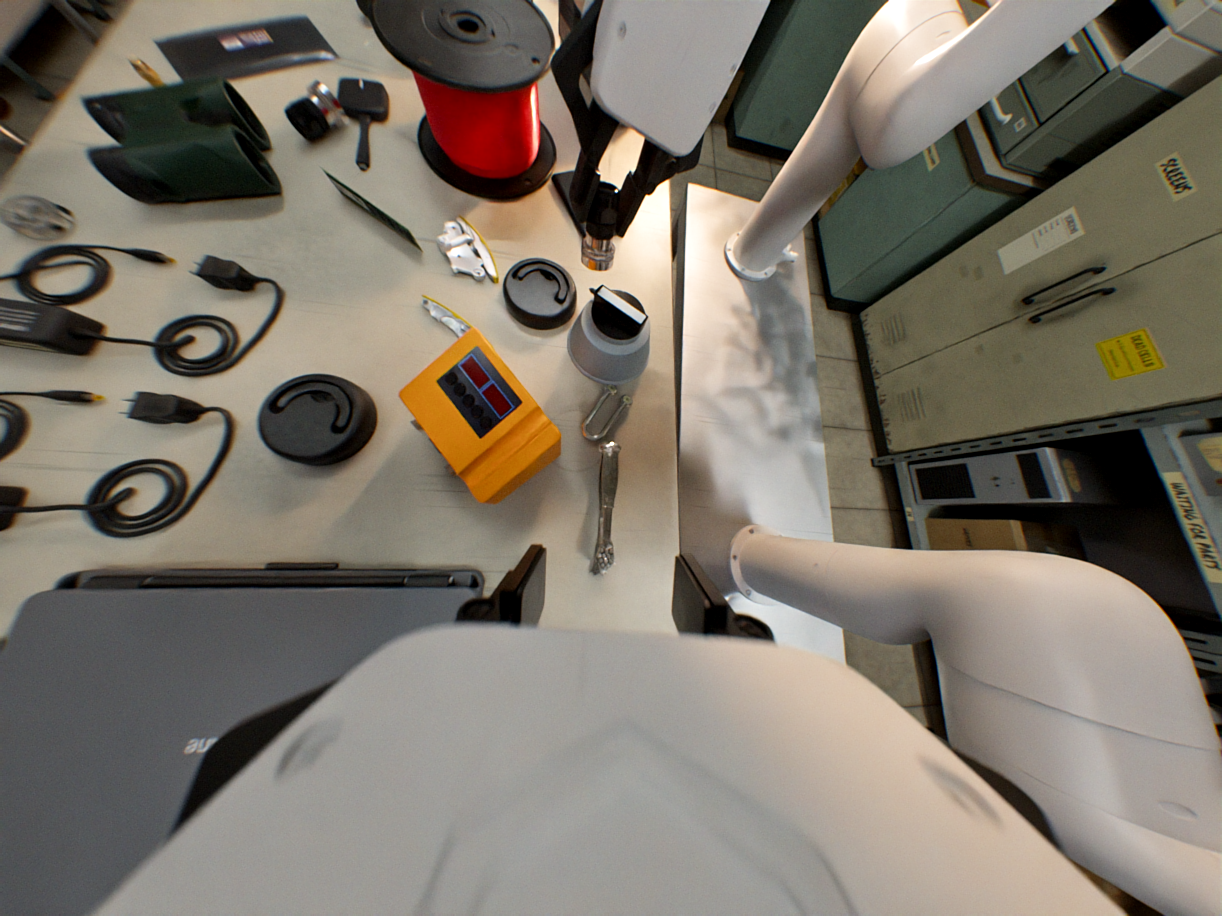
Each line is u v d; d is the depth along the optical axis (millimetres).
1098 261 779
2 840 180
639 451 346
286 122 365
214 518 260
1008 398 922
